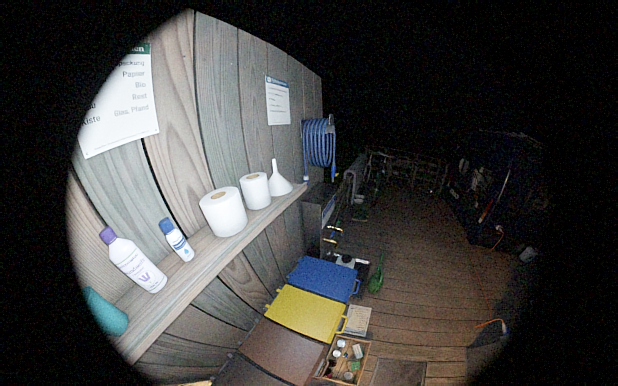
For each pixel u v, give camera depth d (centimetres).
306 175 88.0
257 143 48.9
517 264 73.9
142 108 11.4
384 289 124.0
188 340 25.5
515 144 55.8
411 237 186.3
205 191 34.6
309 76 63.4
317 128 70.1
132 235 15.8
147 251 19.2
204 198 30.0
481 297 72.4
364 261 159.0
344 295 72.1
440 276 119.0
